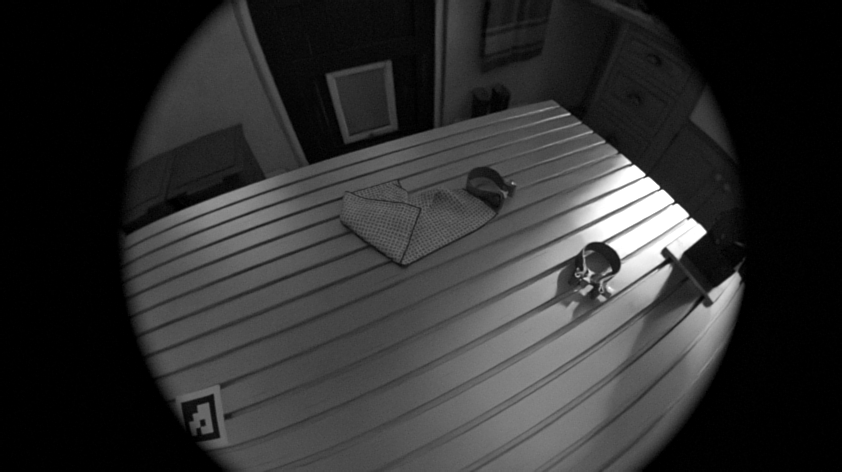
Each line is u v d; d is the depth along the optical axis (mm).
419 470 327
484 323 441
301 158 1503
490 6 1172
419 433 353
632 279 486
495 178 615
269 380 385
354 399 385
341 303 459
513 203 589
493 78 1615
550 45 1582
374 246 511
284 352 410
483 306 470
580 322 453
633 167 666
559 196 602
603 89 1380
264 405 375
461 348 430
